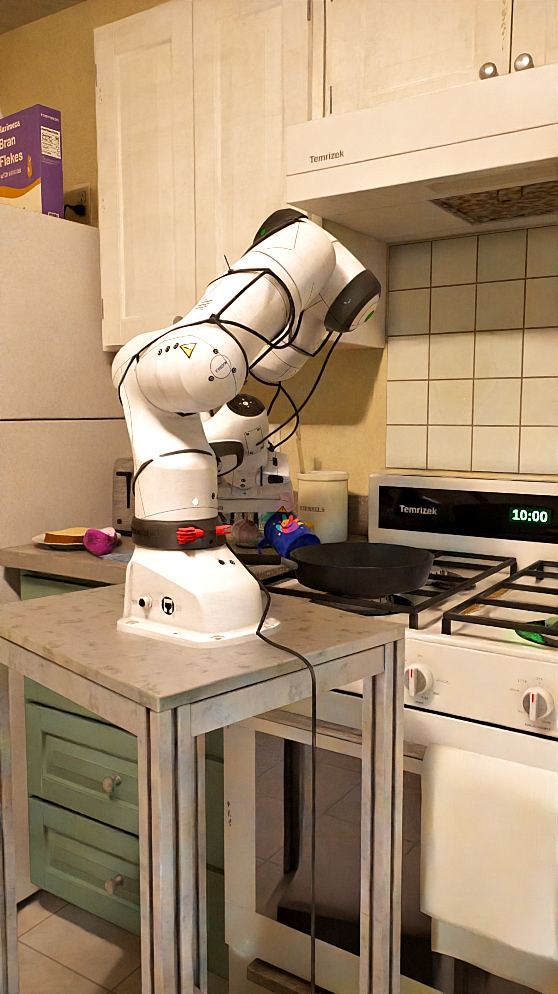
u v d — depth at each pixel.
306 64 1.611
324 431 2.037
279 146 1.671
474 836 1.117
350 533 1.999
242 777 1.436
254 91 1.685
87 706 0.902
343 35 1.561
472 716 1.189
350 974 1.346
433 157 1.351
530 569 1.587
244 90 1.698
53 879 1.853
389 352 1.911
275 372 1.345
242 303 1.038
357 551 1.570
